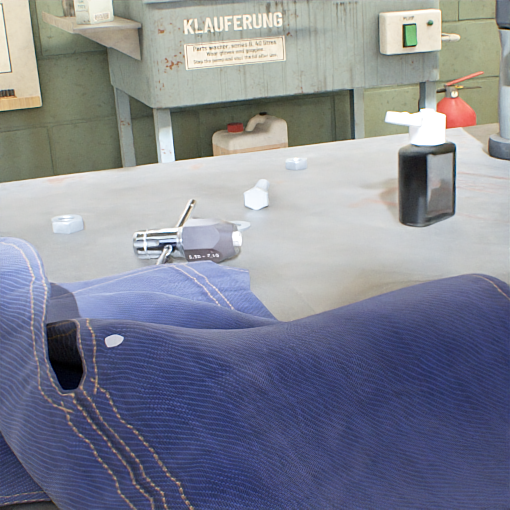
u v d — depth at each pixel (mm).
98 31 2506
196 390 319
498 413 376
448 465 350
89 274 602
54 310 479
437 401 366
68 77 2999
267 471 309
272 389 331
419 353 368
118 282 546
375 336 363
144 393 319
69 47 2967
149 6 2449
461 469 350
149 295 484
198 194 767
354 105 3248
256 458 309
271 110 3244
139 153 3155
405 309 378
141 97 2649
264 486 305
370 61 2684
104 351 327
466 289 395
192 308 471
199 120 3180
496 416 375
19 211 747
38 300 374
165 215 716
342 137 3359
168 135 2601
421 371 366
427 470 346
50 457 329
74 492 323
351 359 353
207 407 317
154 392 319
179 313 468
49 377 340
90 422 323
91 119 3070
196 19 2493
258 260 611
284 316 523
